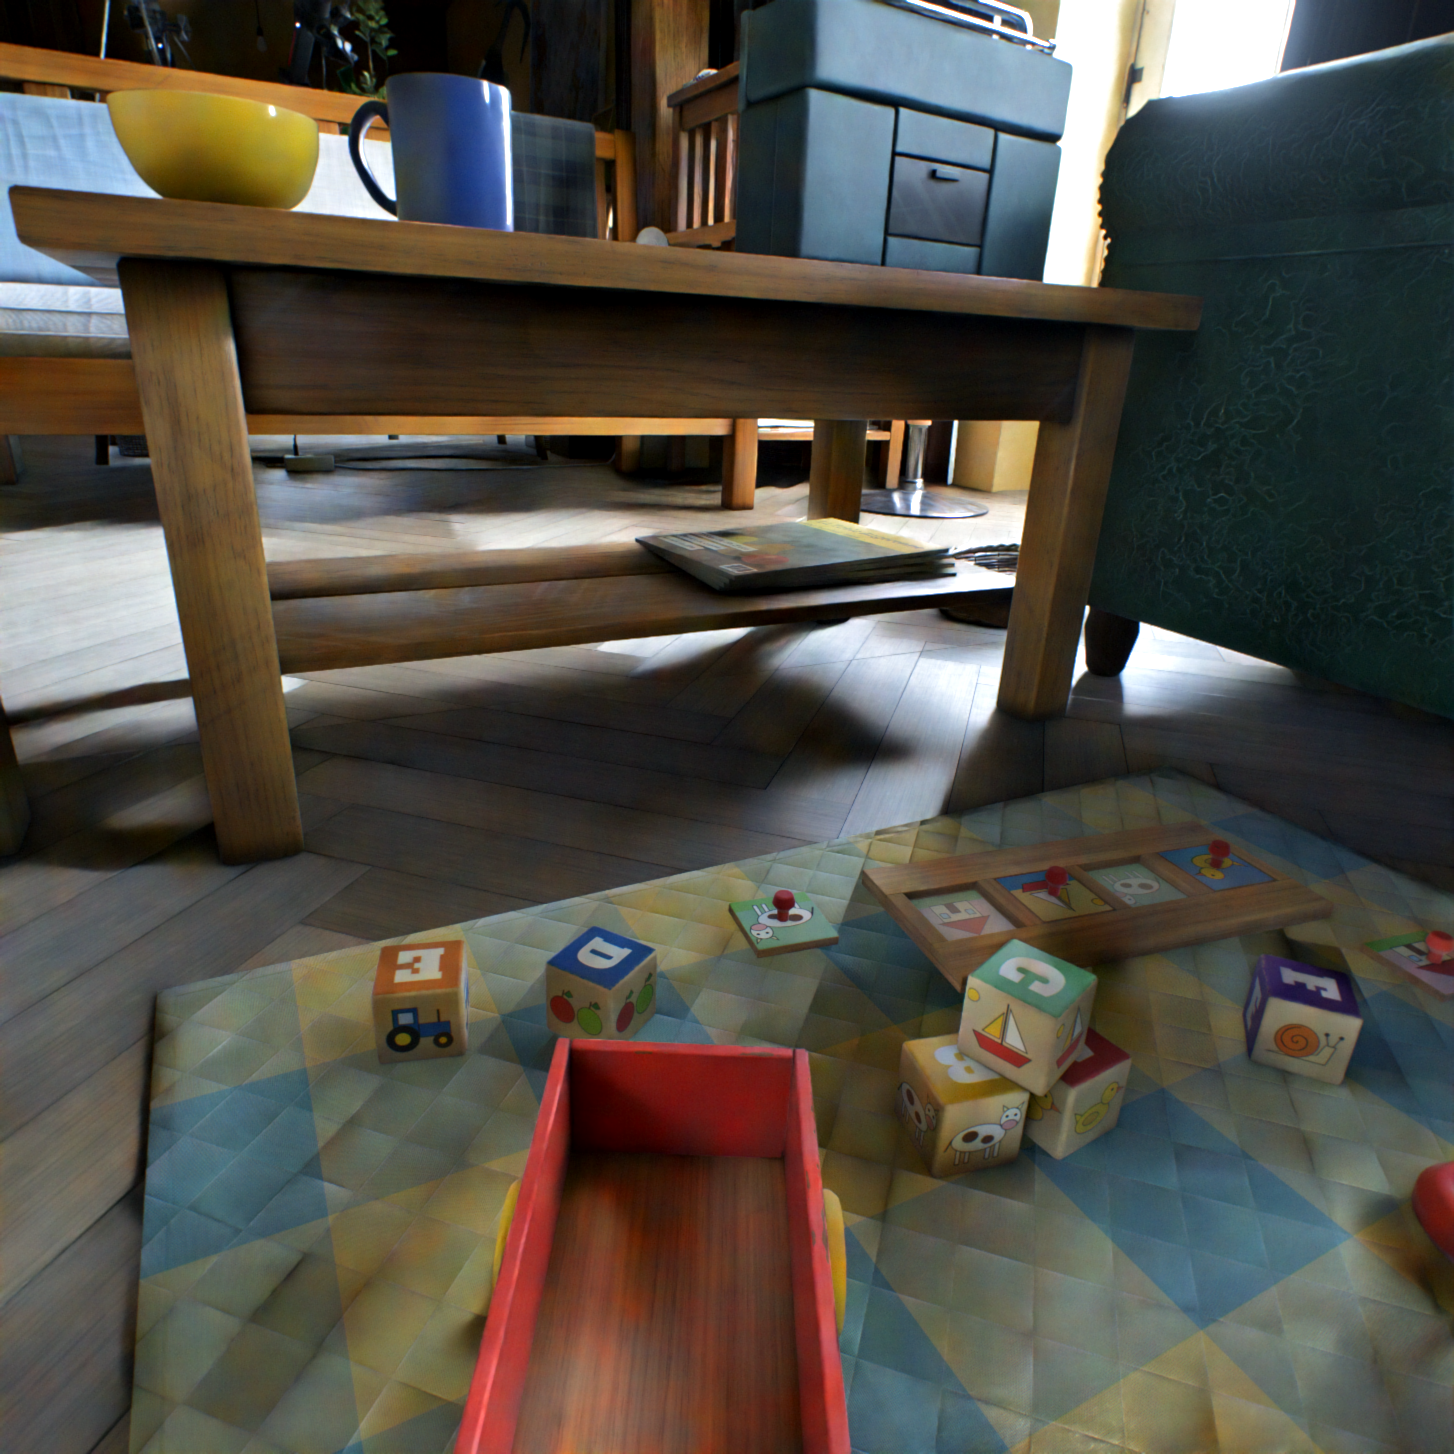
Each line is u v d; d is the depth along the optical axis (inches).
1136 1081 19.83
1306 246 33.54
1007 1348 14.34
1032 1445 13.06
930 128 30.79
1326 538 34.22
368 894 25.61
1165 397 39.21
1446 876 28.98
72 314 64.00
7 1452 12.64
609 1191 14.75
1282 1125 18.83
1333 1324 14.91
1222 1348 14.47
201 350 22.15
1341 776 35.92
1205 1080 19.94
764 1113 15.12
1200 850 28.48
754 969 22.90
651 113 106.52
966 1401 13.58
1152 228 38.75
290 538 69.67
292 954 23.00
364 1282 14.91
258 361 23.07
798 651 48.23
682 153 102.70
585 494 96.19
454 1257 15.39
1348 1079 20.14
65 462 102.75
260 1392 13.30
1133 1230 16.39
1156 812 31.93
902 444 113.85
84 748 33.69
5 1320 14.31
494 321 25.20
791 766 34.77
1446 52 28.88
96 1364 13.76
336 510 81.55
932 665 46.92
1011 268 34.63
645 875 27.12
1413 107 29.19
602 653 46.60
